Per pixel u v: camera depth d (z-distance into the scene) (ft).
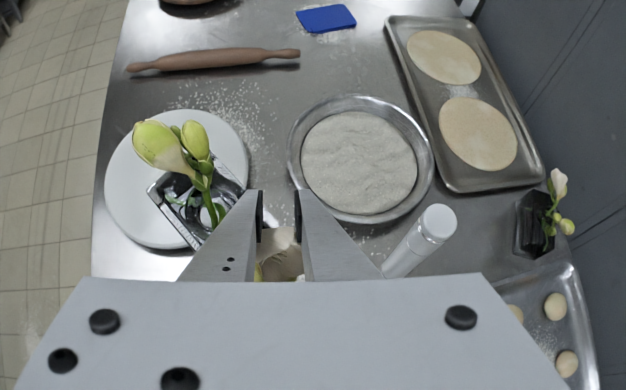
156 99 2.254
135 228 1.808
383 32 2.612
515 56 2.496
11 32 6.219
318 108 2.149
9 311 3.990
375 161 2.111
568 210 2.217
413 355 0.185
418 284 0.249
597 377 1.660
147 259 1.864
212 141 2.027
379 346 0.192
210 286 0.238
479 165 2.203
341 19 2.619
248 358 0.180
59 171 4.902
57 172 4.893
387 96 2.367
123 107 2.220
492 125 2.334
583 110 1.916
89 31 6.113
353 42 2.542
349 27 2.589
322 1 2.713
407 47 2.545
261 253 0.580
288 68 2.403
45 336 0.168
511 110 2.390
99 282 0.228
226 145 2.023
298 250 0.660
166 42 2.461
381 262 1.951
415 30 2.641
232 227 0.491
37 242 4.447
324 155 2.112
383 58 2.500
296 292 0.237
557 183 1.747
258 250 0.589
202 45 2.456
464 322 0.200
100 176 2.024
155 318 0.202
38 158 4.962
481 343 0.191
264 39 2.502
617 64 1.522
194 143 0.624
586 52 1.751
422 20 2.655
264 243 0.589
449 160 2.205
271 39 2.505
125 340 0.180
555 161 2.294
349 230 2.006
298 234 0.573
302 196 0.622
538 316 1.866
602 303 1.893
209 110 2.239
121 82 2.301
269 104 2.280
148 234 1.802
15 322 3.947
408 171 2.101
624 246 1.695
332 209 1.939
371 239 1.995
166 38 2.477
